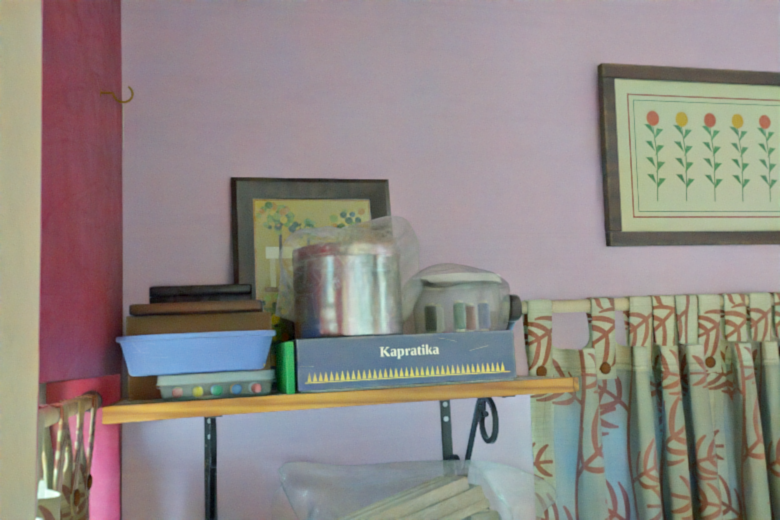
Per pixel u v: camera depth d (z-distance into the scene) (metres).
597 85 1.656
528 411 1.504
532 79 1.616
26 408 0.352
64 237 0.736
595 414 1.386
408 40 1.554
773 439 1.470
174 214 1.381
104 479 1.251
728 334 1.536
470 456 1.335
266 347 1.084
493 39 1.605
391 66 1.535
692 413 1.435
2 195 0.313
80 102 0.860
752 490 1.443
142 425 1.315
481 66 1.589
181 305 1.143
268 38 1.476
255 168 1.432
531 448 1.495
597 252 1.596
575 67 1.648
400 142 1.517
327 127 1.481
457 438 1.458
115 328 1.207
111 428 1.265
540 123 1.606
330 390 1.083
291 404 1.053
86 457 1.249
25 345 0.351
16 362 0.333
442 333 1.135
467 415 1.470
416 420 1.442
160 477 1.311
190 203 1.391
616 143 1.602
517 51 1.616
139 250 1.356
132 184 1.370
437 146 1.536
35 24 0.387
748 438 1.453
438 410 1.457
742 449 1.470
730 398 1.512
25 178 0.356
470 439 1.316
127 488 1.295
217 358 1.054
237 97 1.443
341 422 1.405
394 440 1.426
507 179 1.566
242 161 1.428
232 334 1.056
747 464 1.454
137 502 1.296
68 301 0.755
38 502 0.808
